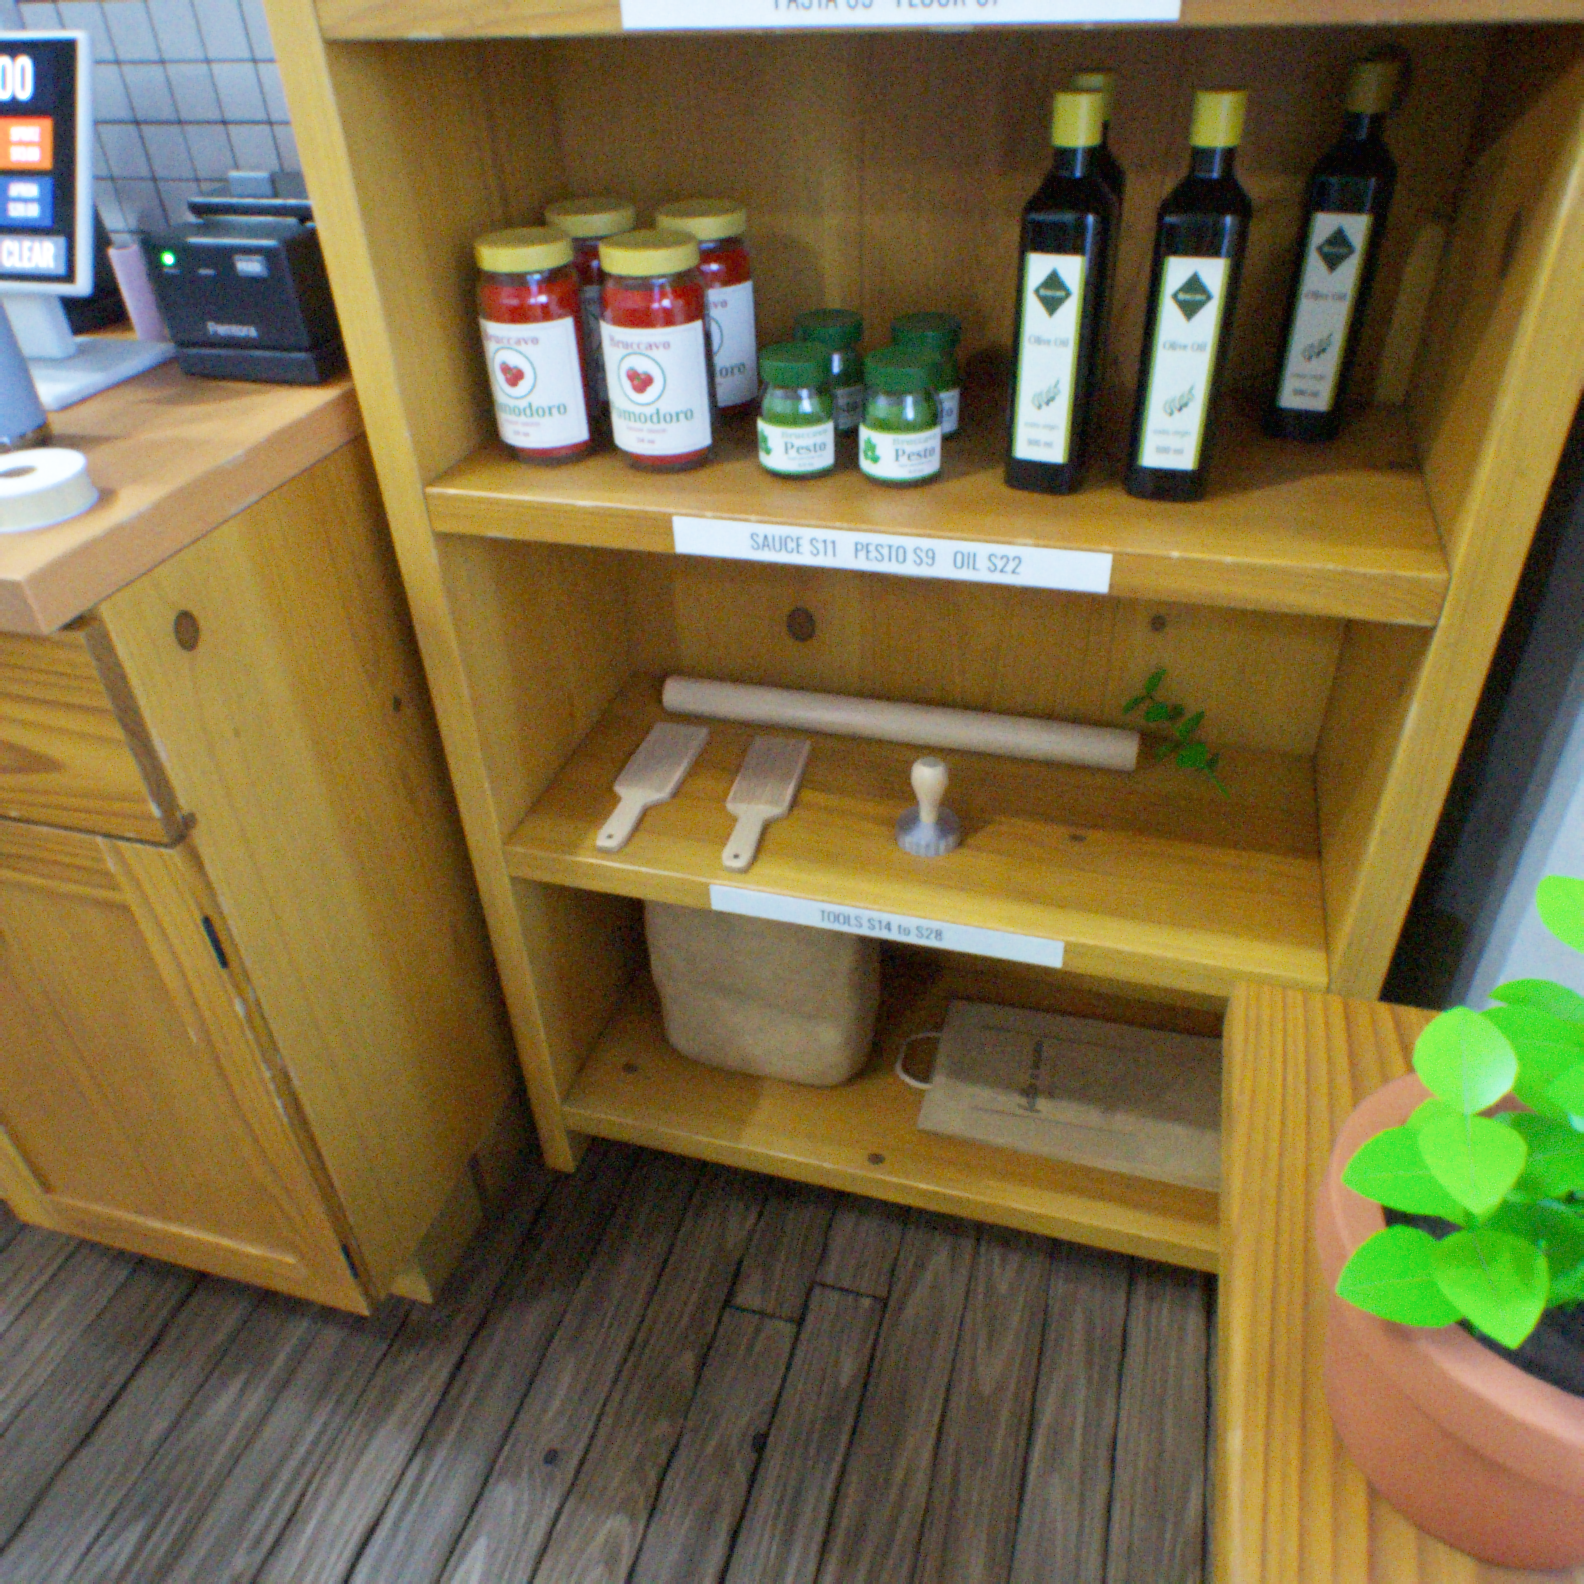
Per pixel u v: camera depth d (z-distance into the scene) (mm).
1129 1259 1364
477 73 975
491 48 989
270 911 993
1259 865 1125
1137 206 1022
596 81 1084
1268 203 994
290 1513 1181
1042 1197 1293
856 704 1295
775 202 1100
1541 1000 403
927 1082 1422
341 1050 1115
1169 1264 1357
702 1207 1438
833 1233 1404
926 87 1015
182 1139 1141
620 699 1398
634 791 1237
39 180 922
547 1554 1143
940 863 1144
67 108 910
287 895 1011
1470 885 1076
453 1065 1320
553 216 1005
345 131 835
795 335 1000
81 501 810
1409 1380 394
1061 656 1279
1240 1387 497
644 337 916
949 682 1334
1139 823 1181
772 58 1035
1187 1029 1472
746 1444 1217
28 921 1002
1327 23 650
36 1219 1322
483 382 1045
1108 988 1521
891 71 1016
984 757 1279
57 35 906
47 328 1027
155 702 845
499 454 1031
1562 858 868
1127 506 900
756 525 911
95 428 940
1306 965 1021
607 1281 1366
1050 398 878
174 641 854
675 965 1359
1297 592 829
